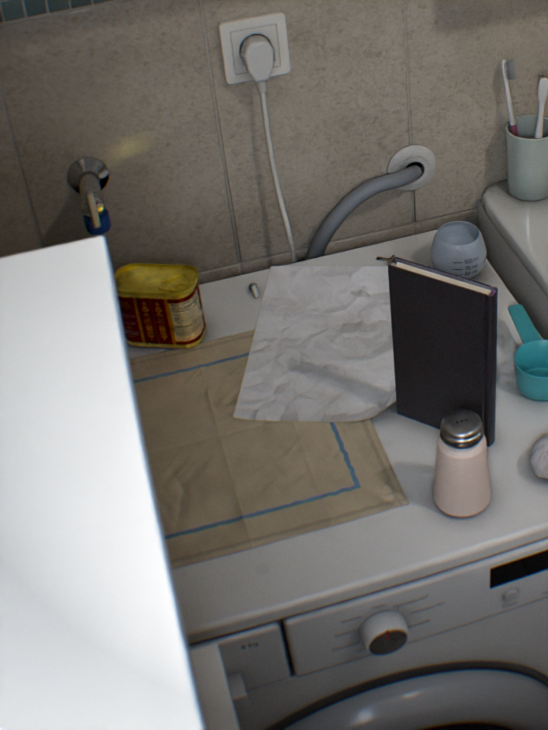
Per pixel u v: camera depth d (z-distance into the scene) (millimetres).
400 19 1292
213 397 1123
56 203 1258
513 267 1391
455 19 1318
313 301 1262
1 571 275
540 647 1082
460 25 1325
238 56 1231
